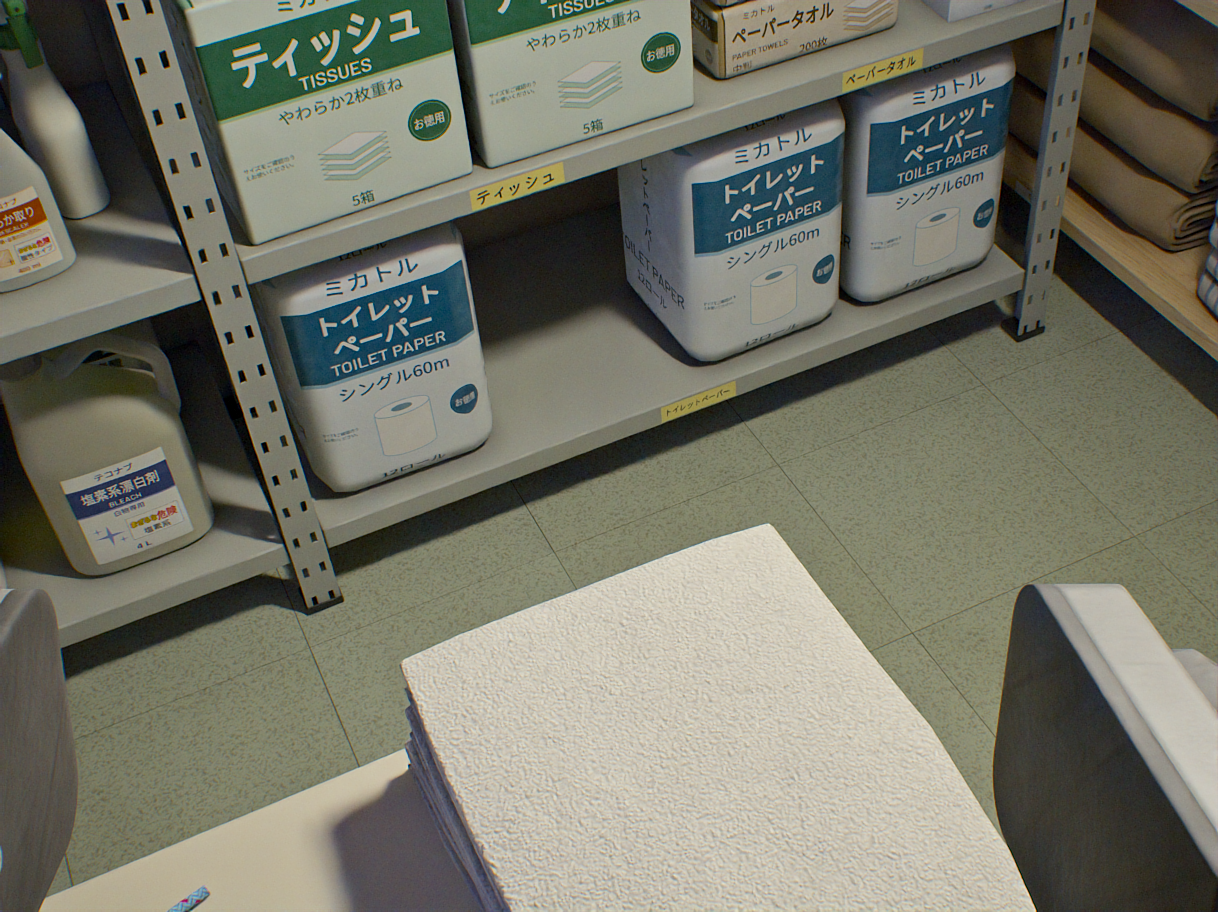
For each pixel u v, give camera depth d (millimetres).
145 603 1665
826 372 2028
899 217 1830
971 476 1876
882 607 1739
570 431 1803
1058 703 108
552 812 571
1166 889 89
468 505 1893
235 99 1355
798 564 654
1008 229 2224
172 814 1600
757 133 1665
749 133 1663
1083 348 2031
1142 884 93
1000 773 122
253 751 1650
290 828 653
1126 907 95
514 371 1885
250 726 1674
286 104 1381
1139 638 106
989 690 1649
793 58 1645
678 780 578
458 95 1460
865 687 603
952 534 1811
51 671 113
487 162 1523
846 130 1763
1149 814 92
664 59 1532
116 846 1576
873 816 560
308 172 1435
